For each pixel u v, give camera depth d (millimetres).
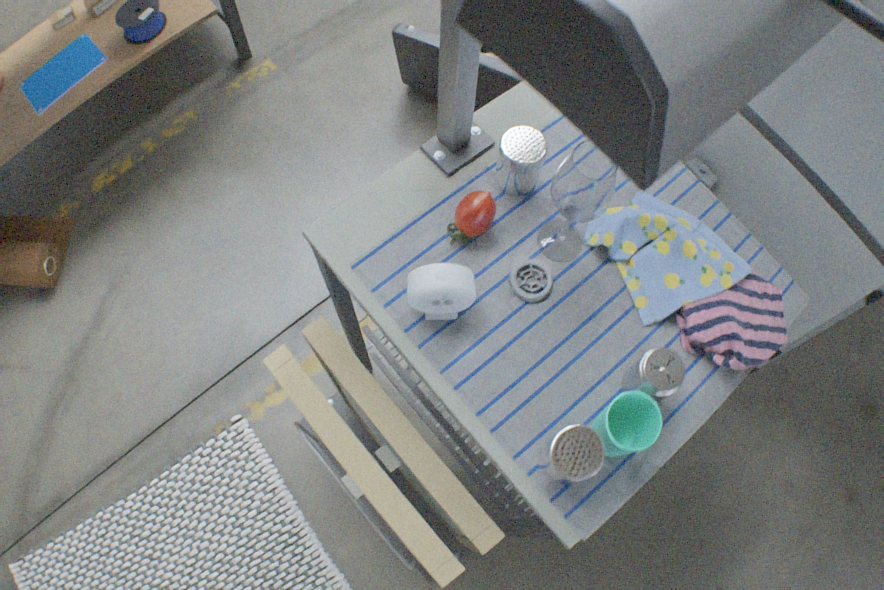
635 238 934
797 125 902
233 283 1784
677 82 248
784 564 1494
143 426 1638
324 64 2059
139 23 1762
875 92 727
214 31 2129
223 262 1807
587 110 285
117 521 1531
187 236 1837
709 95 275
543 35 274
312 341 1096
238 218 1856
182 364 1701
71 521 1538
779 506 1552
